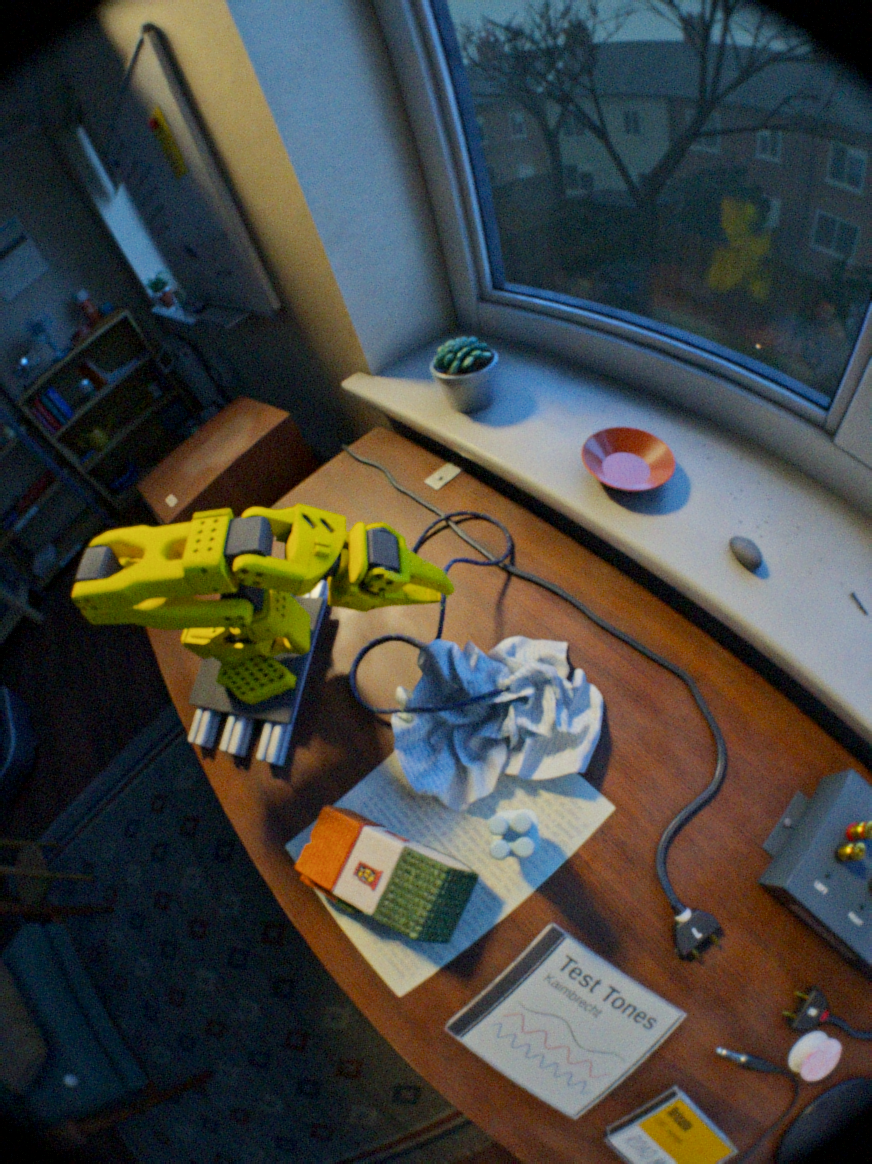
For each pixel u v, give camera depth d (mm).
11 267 1158
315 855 283
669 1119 130
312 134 299
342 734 383
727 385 357
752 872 238
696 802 276
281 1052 760
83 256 1432
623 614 380
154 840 1191
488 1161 486
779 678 334
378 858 273
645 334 405
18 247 1115
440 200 430
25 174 859
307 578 270
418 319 570
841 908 166
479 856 303
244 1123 597
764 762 279
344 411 784
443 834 318
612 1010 206
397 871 263
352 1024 801
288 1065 733
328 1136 576
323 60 229
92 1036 532
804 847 207
